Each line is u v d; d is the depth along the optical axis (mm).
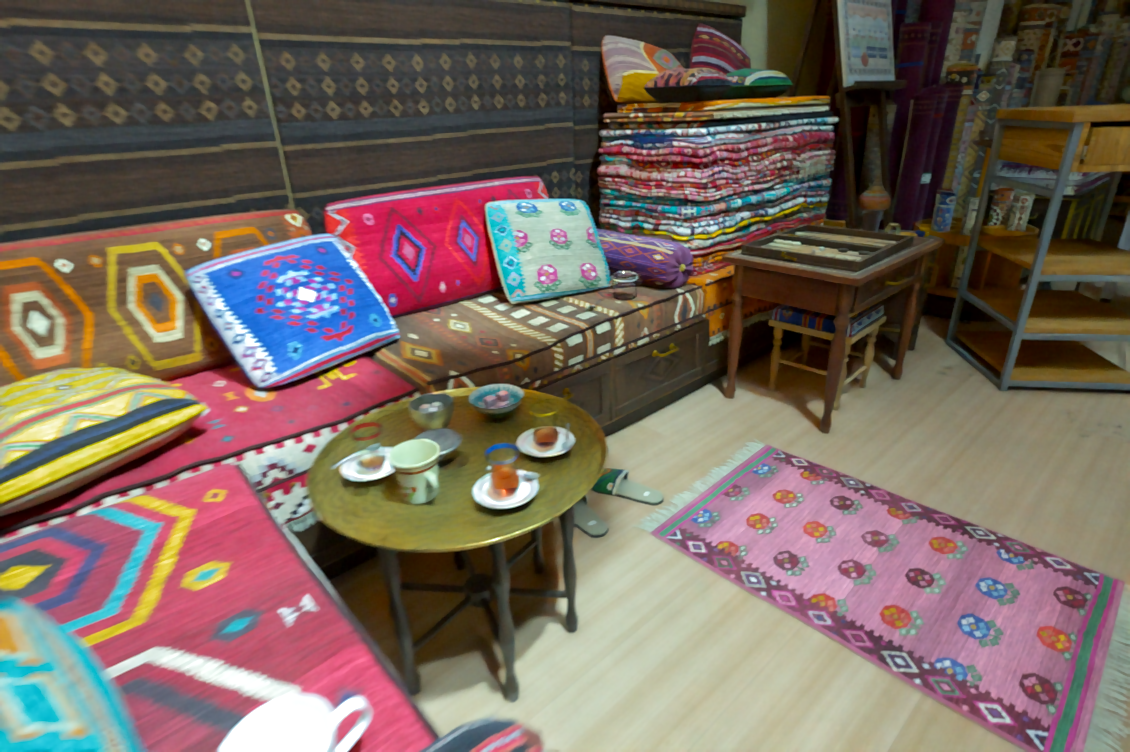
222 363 1584
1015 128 2258
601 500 1735
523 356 1646
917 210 3279
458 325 1875
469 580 1294
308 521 1325
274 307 1485
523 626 1324
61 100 1365
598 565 1490
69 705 537
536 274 1965
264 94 1631
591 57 2341
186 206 1583
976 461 1845
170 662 744
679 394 2298
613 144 2280
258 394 1448
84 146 1414
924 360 2553
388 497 1041
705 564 1472
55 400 1105
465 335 1810
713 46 2636
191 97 1525
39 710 514
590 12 2278
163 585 884
